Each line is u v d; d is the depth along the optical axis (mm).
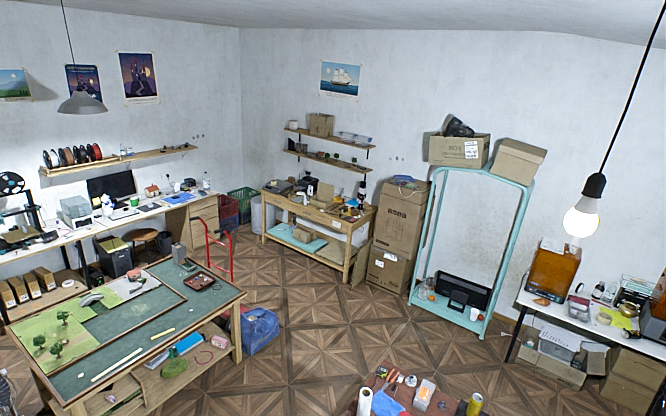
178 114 4615
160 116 4426
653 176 2861
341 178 4696
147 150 4416
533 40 3061
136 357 2241
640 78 2739
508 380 3215
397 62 3809
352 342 3494
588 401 3075
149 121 4332
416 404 2105
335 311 3889
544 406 2997
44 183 3632
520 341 3635
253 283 4233
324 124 4357
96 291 2749
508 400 3024
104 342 2330
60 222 3714
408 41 3678
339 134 4512
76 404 2009
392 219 3889
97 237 4222
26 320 2427
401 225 3843
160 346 2320
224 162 5463
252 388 2947
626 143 2899
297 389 2970
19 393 2756
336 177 4739
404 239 3872
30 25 3200
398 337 3602
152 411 2703
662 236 2938
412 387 2211
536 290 3204
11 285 3409
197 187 4863
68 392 1992
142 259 4513
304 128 4815
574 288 3375
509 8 1911
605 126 2946
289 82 4737
